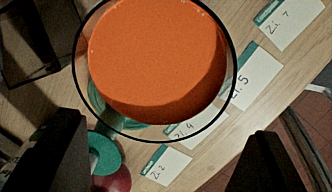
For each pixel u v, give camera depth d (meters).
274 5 0.222
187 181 0.358
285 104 0.276
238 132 0.304
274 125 1.260
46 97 0.316
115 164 0.193
